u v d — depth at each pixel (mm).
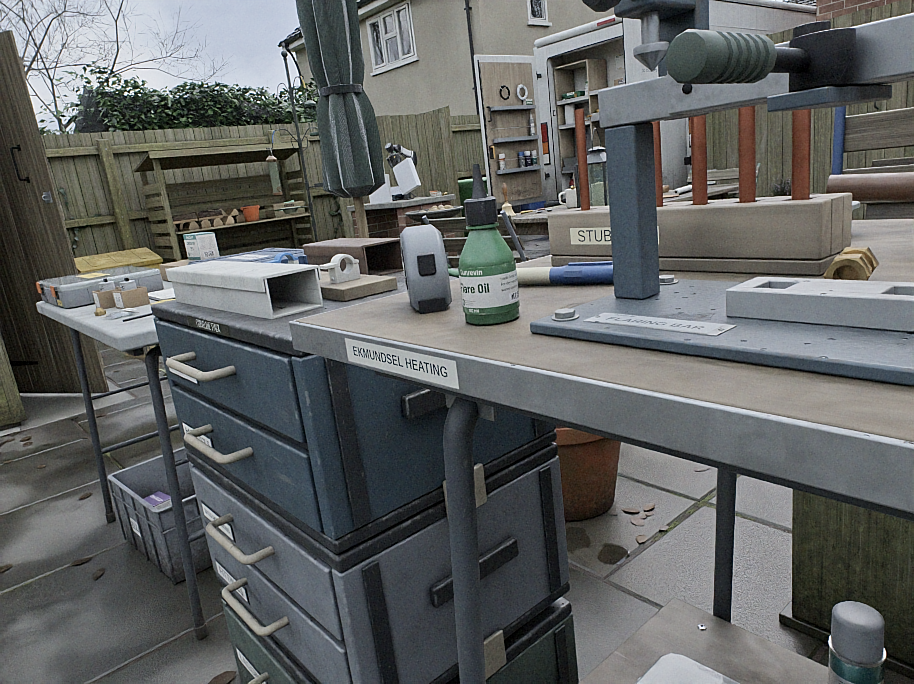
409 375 438
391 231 6345
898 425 232
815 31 281
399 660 850
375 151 2356
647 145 423
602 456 1741
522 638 1015
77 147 6455
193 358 967
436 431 847
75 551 1980
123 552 1937
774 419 252
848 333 315
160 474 2053
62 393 3809
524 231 3044
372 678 824
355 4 2230
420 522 846
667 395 288
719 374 304
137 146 6778
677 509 1803
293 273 916
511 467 952
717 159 5603
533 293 551
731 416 265
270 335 752
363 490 776
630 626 1378
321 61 2255
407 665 860
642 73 5455
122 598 1705
